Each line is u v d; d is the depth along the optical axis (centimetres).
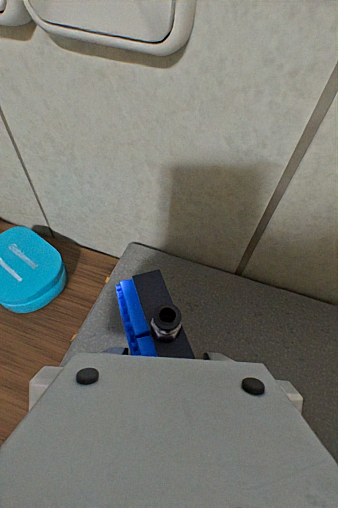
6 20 12.9
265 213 18.1
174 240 23.2
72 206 24.3
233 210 18.6
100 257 27.3
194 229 21.3
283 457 5.0
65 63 14.8
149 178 18.9
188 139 15.8
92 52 13.9
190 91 13.7
